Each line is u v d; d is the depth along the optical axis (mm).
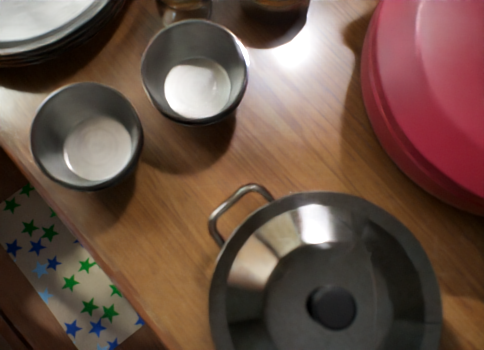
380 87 357
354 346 325
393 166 430
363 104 442
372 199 425
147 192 426
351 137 436
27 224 721
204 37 414
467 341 401
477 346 400
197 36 414
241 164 431
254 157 432
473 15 345
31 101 443
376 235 346
